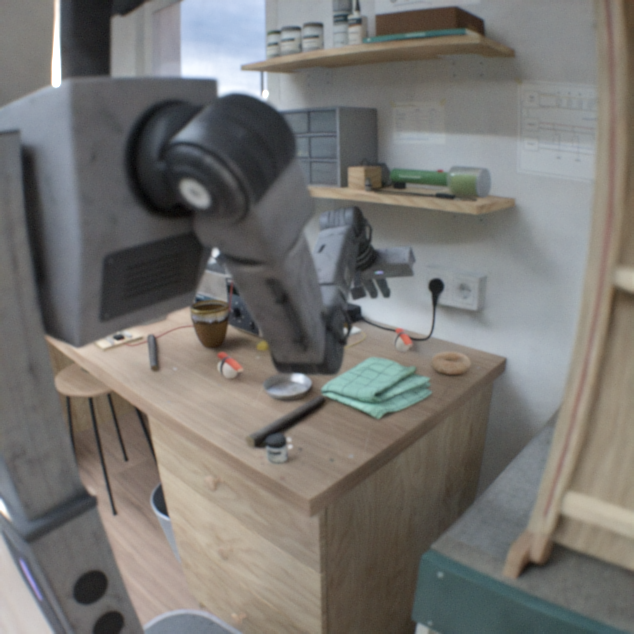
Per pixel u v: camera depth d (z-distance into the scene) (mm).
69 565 558
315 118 1264
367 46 1034
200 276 616
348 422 974
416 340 1329
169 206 497
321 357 683
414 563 1178
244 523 1014
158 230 522
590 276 398
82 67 509
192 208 470
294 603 982
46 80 2452
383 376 1111
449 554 574
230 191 430
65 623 571
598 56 349
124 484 2038
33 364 507
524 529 598
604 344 398
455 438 1150
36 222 495
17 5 1890
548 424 833
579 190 987
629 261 372
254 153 428
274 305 591
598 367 401
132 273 519
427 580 579
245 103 436
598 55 348
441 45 929
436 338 1346
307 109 1238
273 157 446
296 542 902
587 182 969
